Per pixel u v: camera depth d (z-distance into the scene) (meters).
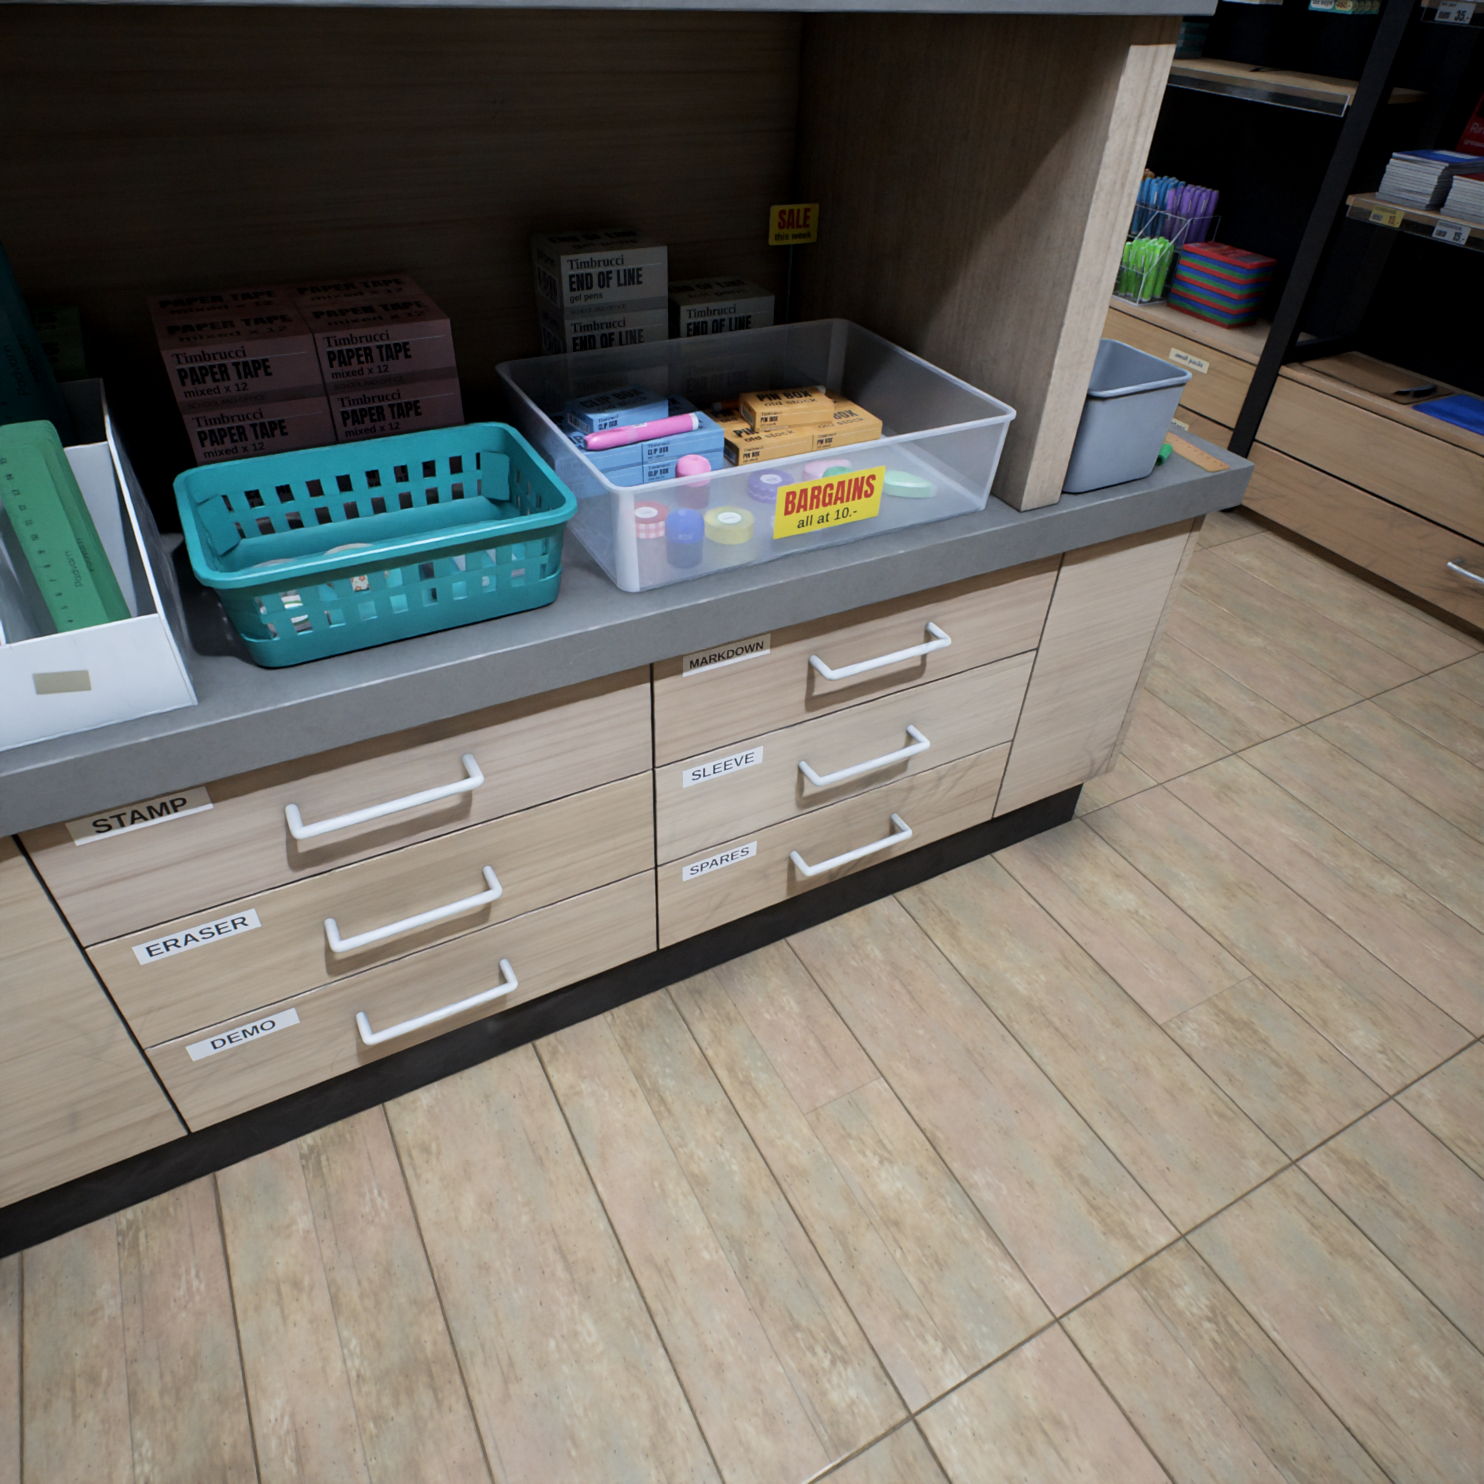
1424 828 1.500
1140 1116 1.115
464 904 0.893
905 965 1.263
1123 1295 0.968
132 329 0.944
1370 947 1.318
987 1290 0.966
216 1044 0.894
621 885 1.036
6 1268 0.944
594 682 0.864
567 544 0.905
